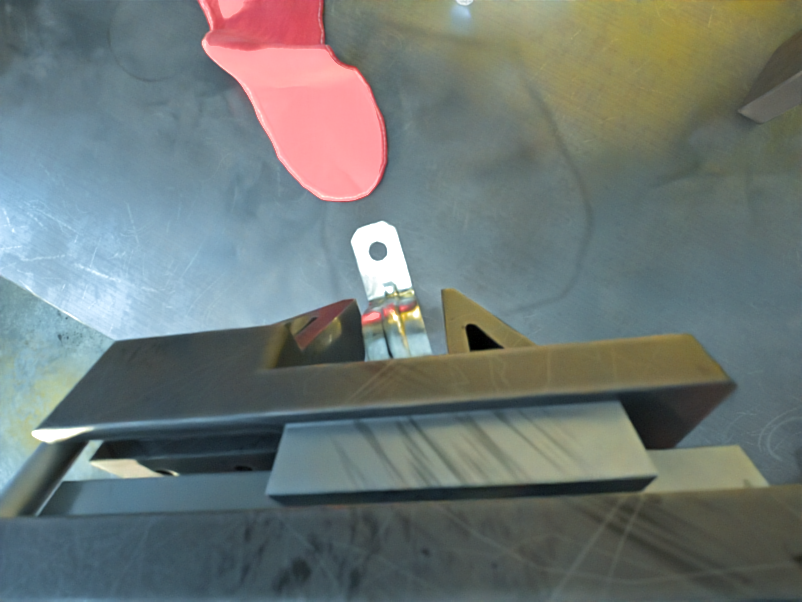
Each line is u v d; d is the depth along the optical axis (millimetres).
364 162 164
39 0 175
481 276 165
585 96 161
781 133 156
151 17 172
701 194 159
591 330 162
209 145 171
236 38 155
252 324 171
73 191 176
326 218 169
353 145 165
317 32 165
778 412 158
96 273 176
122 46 173
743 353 159
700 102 158
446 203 165
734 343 159
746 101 153
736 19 157
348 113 165
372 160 164
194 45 171
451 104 164
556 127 162
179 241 173
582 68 161
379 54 166
